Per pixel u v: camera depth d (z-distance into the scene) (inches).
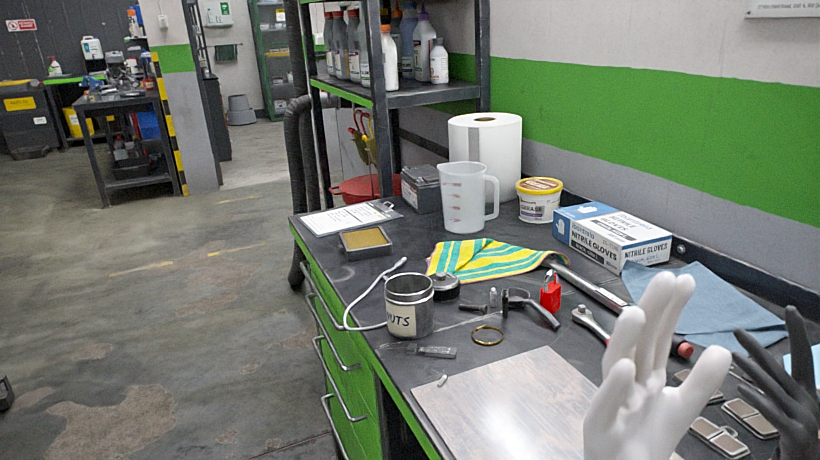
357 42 72.58
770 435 26.09
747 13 35.23
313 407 82.68
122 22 284.96
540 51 56.08
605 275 42.44
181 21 171.01
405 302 34.62
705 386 16.53
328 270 46.23
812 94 32.81
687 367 31.43
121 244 149.88
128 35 287.89
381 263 46.89
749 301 36.57
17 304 120.16
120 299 119.45
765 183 36.66
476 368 32.30
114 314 113.33
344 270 46.04
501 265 44.69
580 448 26.07
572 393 29.75
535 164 60.99
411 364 33.27
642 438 16.52
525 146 62.10
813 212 34.15
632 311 14.01
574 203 54.97
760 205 37.31
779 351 32.31
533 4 55.59
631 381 14.18
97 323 110.27
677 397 17.08
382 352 34.62
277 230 152.72
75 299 120.74
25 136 265.40
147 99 175.33
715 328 34.45
